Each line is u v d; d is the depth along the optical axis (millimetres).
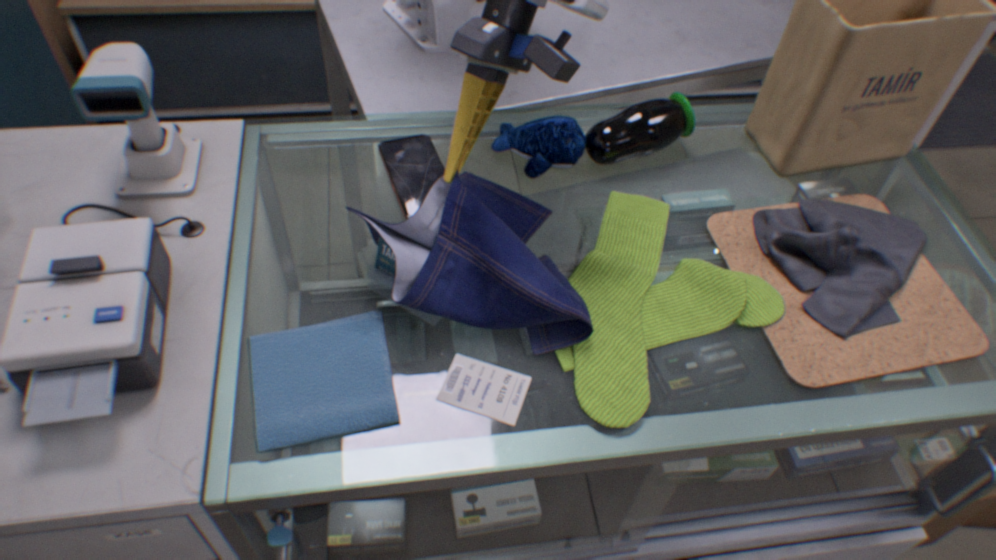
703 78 1235
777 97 970
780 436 754
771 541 1050
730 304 826
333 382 743
